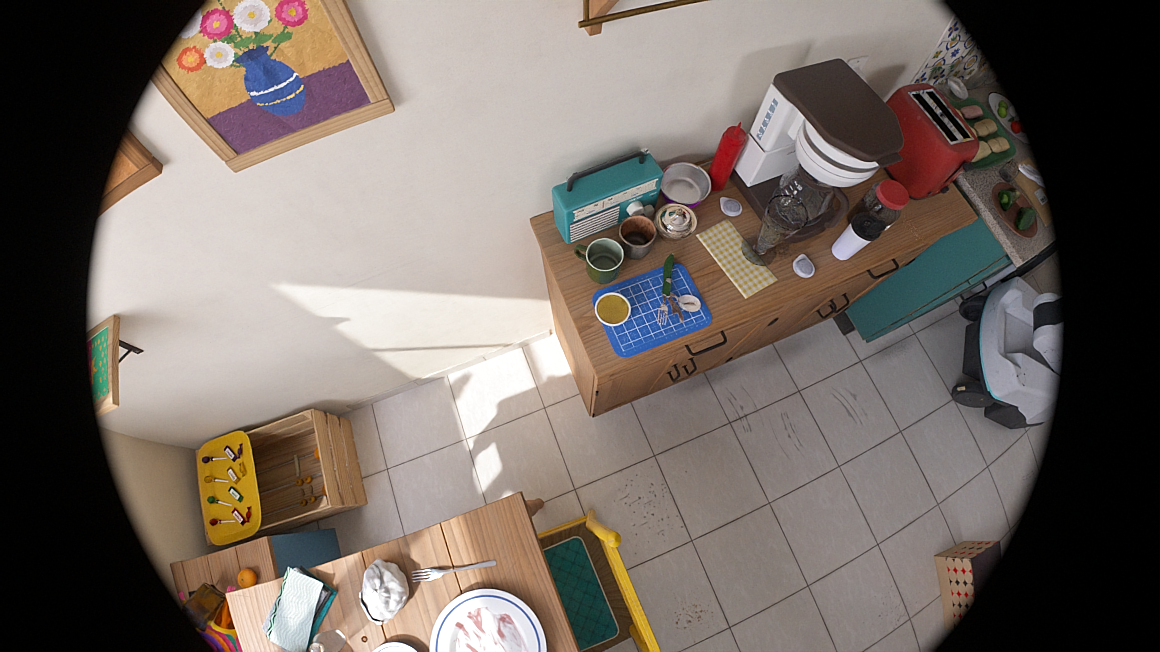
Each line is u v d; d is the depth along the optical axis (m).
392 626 0.865
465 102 0.704
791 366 1.828
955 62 1.082
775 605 1.488
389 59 0.583
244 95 0.517
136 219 0.602
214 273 0.798
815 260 1.006
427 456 1.721
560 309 1.288
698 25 0.727
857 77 0.794
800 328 1.689
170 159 0.552
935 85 1.167
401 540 0.933
